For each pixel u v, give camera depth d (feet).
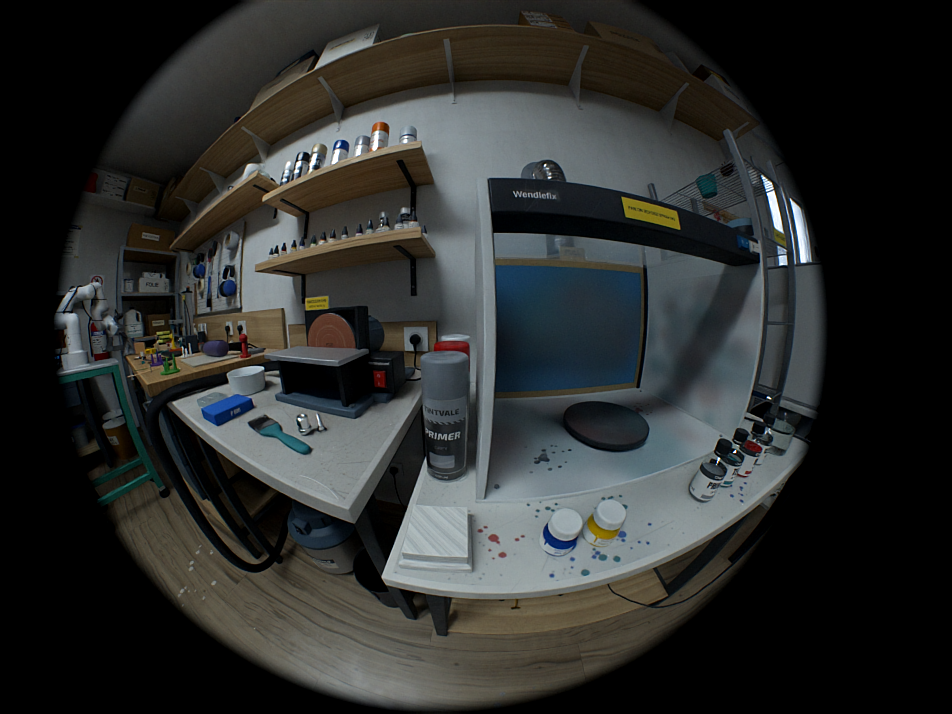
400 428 1.059
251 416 0.956
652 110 1.327
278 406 1.158
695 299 0.864
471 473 0.905
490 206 0.589
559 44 0.947
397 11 0.985
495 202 0.580
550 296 1.617
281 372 1.228
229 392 1.227
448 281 2.250
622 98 1.419
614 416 1.058
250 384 1.265
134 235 1.729
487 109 1.897
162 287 2.926
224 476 1.149
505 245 2.113
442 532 0.488
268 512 1.729
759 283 0.349
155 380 0.835
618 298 1.504
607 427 0.962
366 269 2.383
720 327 0.653
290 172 1.926
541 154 1.891
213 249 2.567
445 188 2.137
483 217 0.592
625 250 1.860
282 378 1.233
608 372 1.583
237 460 0.604
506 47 1.181
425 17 1.141
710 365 0.724
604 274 1.508
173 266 3.595
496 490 0.744
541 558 0.396
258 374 1.347
